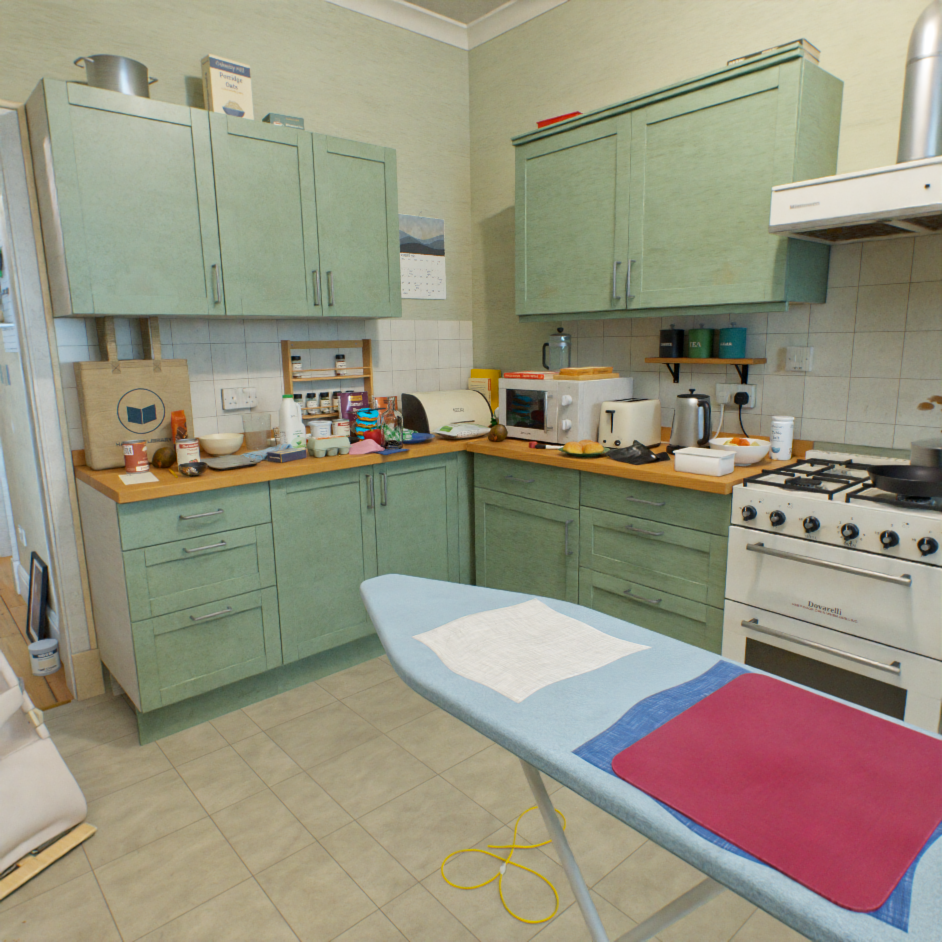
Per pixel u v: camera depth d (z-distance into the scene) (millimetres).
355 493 2668
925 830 639
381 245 2893
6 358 3038
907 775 718
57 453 2458
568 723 833
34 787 1806
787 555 1886
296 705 2550
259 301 2565
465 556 3098
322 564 2612
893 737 786
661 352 2713
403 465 2795
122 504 2100
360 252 2831
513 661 995
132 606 2160
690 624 2252
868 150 2168
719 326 2623
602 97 2881
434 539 2971
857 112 2176
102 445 2399
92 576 2523
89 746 2312
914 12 2027
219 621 2368
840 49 2187
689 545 2203
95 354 2505
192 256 2392
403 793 2044
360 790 2061
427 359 3519
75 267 2155
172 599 2241
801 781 712
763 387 2527
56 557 2516
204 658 2350
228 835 1882
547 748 783
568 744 790
